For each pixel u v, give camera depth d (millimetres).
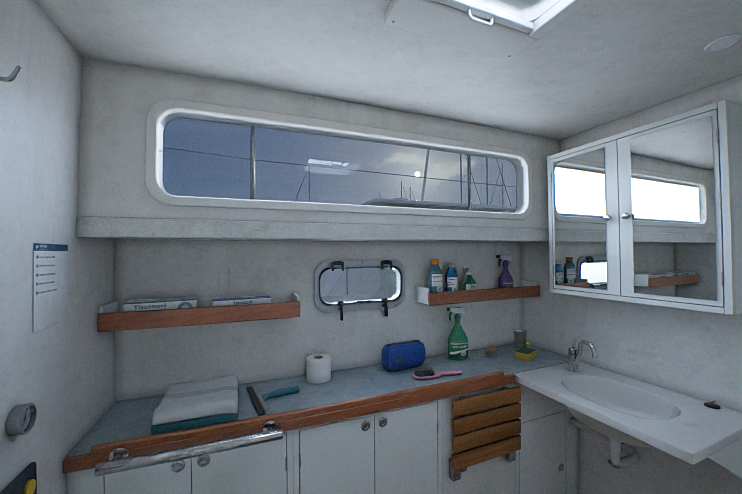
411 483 1216
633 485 1333
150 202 981
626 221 1240
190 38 852
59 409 809
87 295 965
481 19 756
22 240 680
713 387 1099
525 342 1779
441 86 1122
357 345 1519
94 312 1009
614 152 1280
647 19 784
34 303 715
